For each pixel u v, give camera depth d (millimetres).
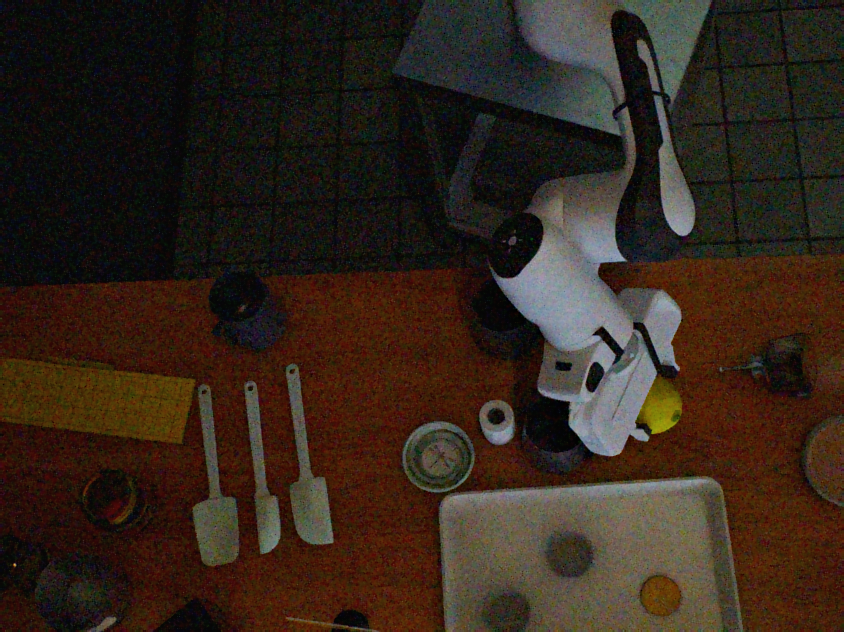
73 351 1558
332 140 2661
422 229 2547
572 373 1135
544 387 1157
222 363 1522
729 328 1445
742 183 2483
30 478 1500
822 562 1329
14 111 1842
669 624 1323
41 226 1926
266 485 1446
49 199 1961
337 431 1466
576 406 1158
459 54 1826
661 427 1255
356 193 2602
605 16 1088
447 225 2383
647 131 1067
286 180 2639
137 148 2395
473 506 1402
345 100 2696
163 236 2534
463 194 2399
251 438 1469
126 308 1571
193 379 1517
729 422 1402
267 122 2703
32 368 1554
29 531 1473
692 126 2549
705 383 1424
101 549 1452
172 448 1488
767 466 1377
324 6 2802
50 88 1980
